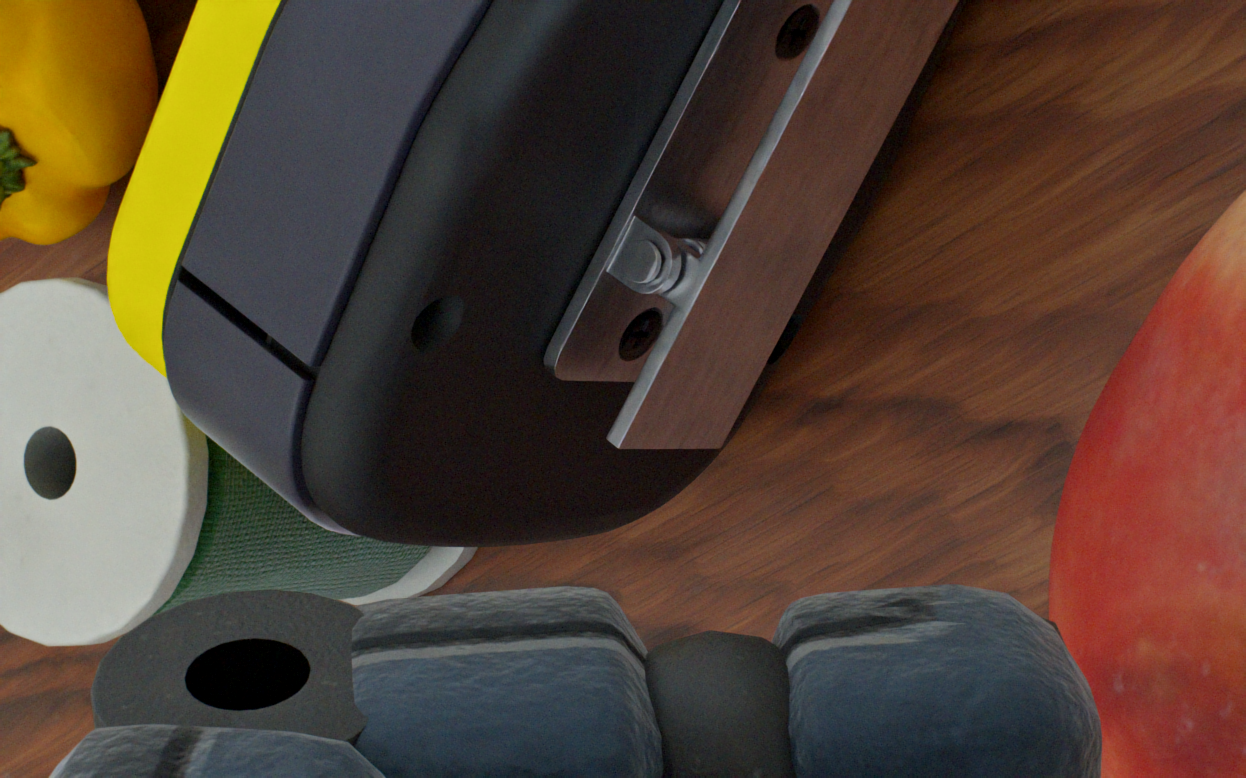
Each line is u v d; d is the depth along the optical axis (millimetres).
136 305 325
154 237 321
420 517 324
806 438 365
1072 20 345
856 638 197
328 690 193
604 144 312
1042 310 348
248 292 313
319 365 310
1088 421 276
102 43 393
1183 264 273
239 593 201
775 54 321
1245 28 335
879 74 319
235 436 321
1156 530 257
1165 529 256
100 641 355
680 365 322
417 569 390
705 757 193
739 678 195
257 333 315
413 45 301
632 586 378
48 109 390
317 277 308
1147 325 272
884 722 192
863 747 192
